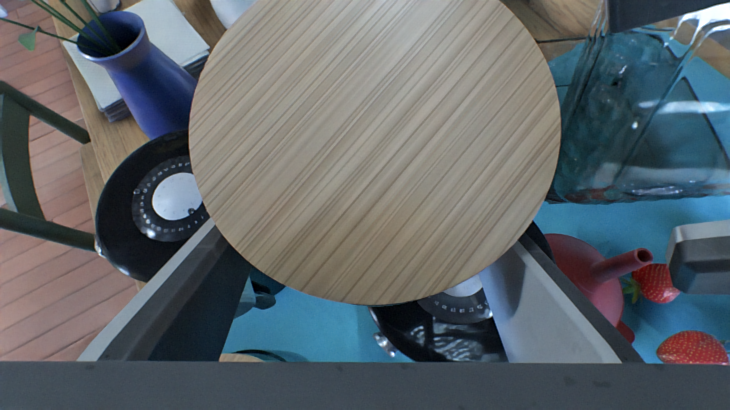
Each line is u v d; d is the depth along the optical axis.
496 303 0.097
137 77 0.324
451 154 0.083
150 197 0.248
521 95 0.085
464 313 0.206
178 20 0.494
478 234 0.079
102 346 0.054
